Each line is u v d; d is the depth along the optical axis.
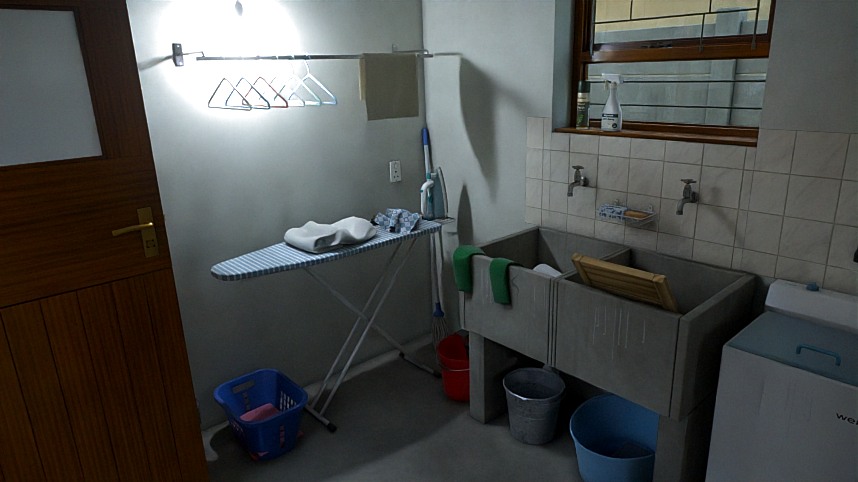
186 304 2.561
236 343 2.766
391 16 3.001
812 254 1.959
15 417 1.712
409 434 2.664
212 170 2.522
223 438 2.679
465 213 3.223
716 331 1.929
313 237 2.516
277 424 2.466
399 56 2.736
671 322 1.801
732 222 2.136
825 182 1.884
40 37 2.017
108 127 1.727
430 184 3.023
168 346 1.983
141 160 1.808
